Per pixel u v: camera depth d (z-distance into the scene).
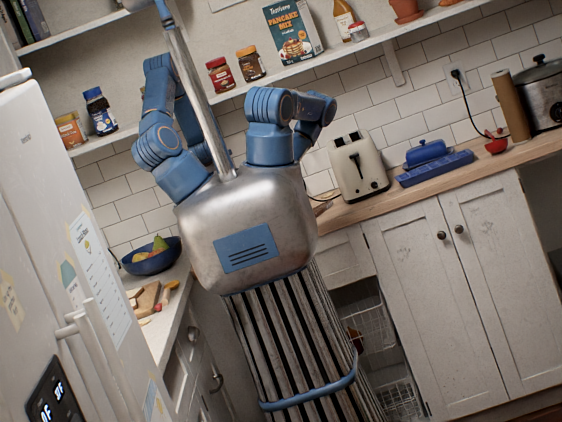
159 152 3.594
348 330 4.418
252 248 3.498
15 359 1.908
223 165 3.582
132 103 4.524
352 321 4.678
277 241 3.494
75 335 2.243
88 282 2.440
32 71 4.503
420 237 4.178
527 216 4.147
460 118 4.509
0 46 4.101
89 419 2.154
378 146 4.538
